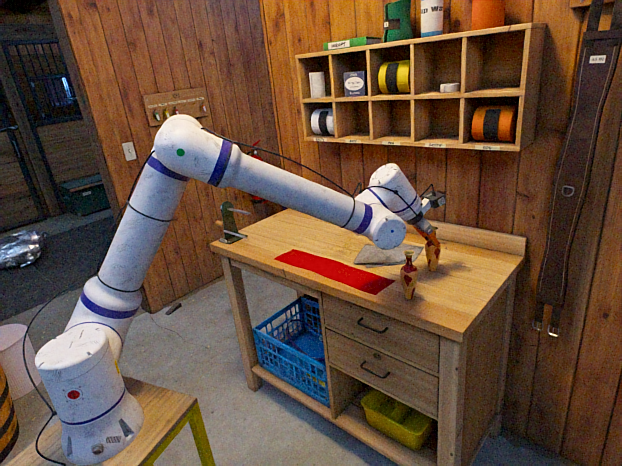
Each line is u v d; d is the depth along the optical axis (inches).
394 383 55.60
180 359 98.37
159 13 104.75
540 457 65.71
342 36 65.01
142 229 41.74
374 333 54.77
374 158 69.09
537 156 52.10
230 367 93.77
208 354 98.99
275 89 78.97
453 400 49.07
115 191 104.58
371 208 43.41
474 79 51.19
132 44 101.26
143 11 101.74
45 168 216.24
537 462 64.99
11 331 93.44
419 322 46.80
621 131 45.50
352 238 69.10
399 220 42.63
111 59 98.43
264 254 66.78
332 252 64.74
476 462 66.09
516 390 66.35
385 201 47.98
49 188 219.22
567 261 51.70
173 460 72.49
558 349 59.20
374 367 57.24
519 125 46.93
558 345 58.99
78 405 37.52
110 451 39.49
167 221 43.04
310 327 87.79
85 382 37.17
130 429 41.38
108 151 101.06
